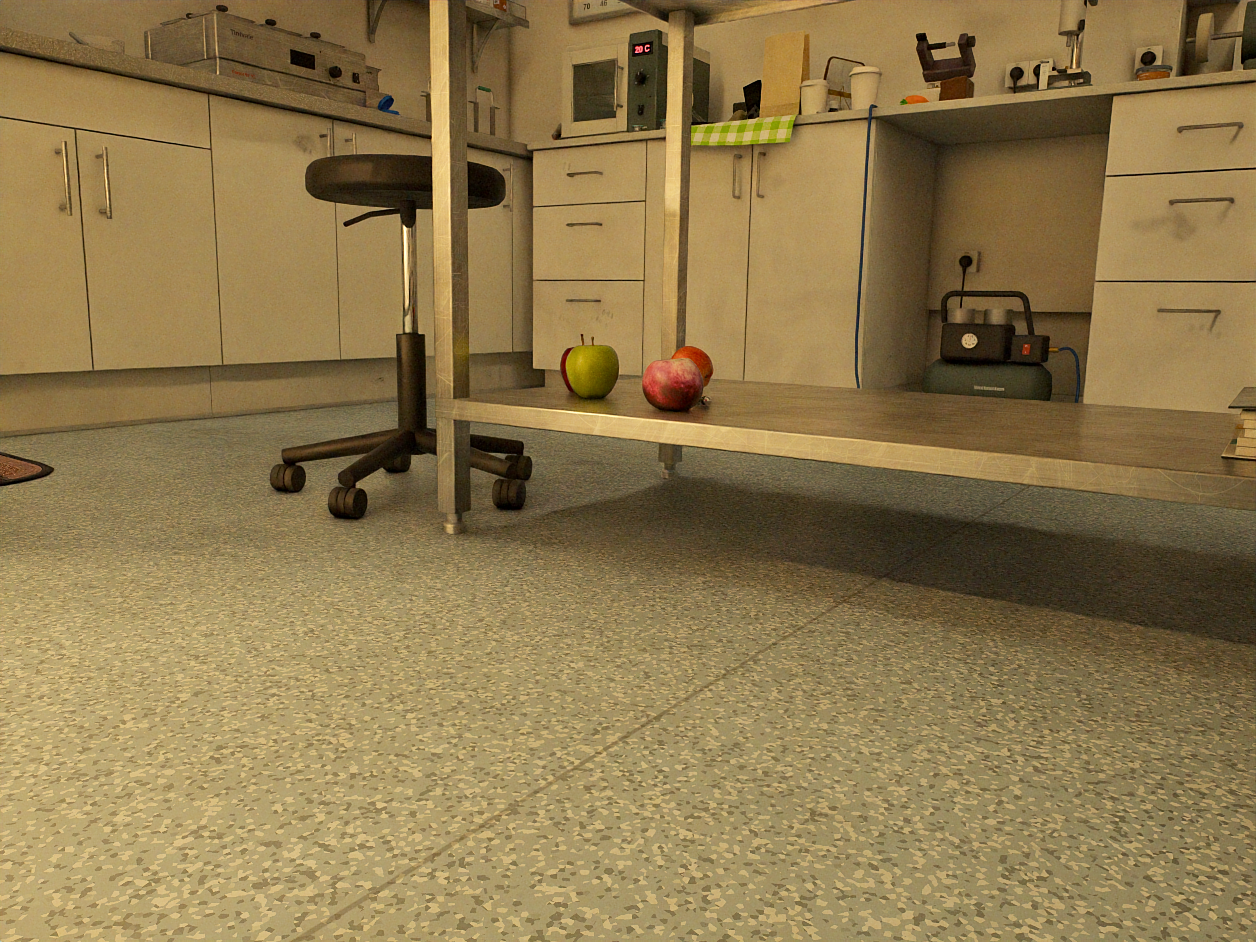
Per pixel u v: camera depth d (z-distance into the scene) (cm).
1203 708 83.9
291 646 94.7
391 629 100.1
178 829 61.8
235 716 78.6
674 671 90.1
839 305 292.3
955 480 194.2
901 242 307.0
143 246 244.5
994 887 57.3
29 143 220.4
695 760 72.5
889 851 60.9
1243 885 57.9
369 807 64.9
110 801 65.1
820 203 291.6
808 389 164.9
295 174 278.5
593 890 56.2
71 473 183.6
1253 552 139.7
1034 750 75.3
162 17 300.3
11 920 52.6
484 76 417.0
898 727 78.9
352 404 312.5
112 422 249.3
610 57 341.0
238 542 134.4
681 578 120.8
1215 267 236.4
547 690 85.1
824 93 302.3
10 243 219.5
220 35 263.5
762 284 305.9
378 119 295.7
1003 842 62.1
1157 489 87.9
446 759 72.0
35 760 70.6
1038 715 81.8
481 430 255.9
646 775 70.1
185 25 269.5
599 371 139.3
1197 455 96.0
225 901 54.6
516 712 80.4
